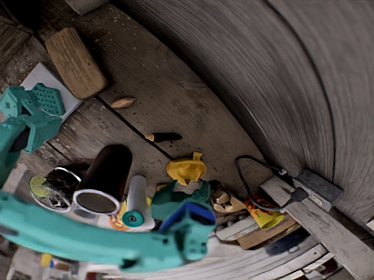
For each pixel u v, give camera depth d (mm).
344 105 82
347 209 150
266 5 58
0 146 61
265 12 66
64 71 159
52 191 172
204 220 111
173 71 236
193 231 95
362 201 103
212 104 273
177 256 66
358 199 112
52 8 116
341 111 89
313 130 150
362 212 104
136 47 206
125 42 198
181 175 286
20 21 84
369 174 82
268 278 130
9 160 88
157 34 258
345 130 97
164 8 142
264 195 428
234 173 351
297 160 256
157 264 56
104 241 57
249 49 129
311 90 107
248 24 93
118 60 210
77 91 177
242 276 520
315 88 101
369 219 84
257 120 287
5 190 1040
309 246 484
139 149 280
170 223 120
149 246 68
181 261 63
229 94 293
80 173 274
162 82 241
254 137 398
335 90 81
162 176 314
